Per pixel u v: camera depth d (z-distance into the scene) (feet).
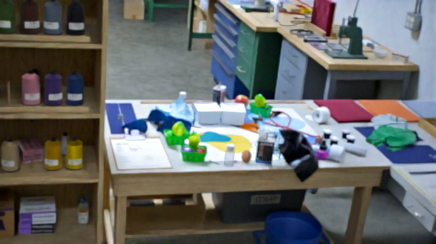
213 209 10.815
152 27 25.705
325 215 12.400
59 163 7.852
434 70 12.066
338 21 16.108
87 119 8.627
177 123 8.688
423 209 8.117
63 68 8.278
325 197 13.115
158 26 25.964
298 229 10.128
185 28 26.073
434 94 12.069
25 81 7.356
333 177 8.771
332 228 11.955
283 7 17.160
